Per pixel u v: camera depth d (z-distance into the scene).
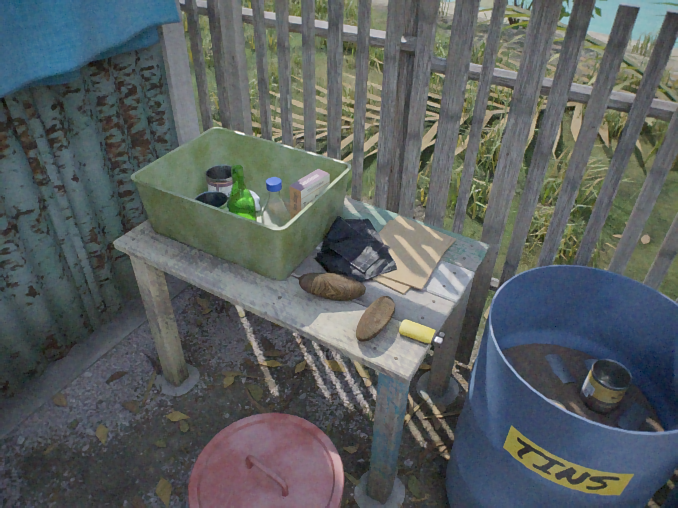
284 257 1.153
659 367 1.146
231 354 1.736
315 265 1.246
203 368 1.689
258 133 2.973
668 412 1.129
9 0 0.966
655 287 1.235
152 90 1.473
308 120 1.497
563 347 1.299
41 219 1.294
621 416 1.140
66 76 1.133
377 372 1.691
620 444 0.861
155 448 1.468
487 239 1.403
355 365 1.707
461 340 1.648
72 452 1.453
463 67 1.191
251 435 1.129
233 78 1.473
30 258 1.315
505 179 1.285
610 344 1.241
